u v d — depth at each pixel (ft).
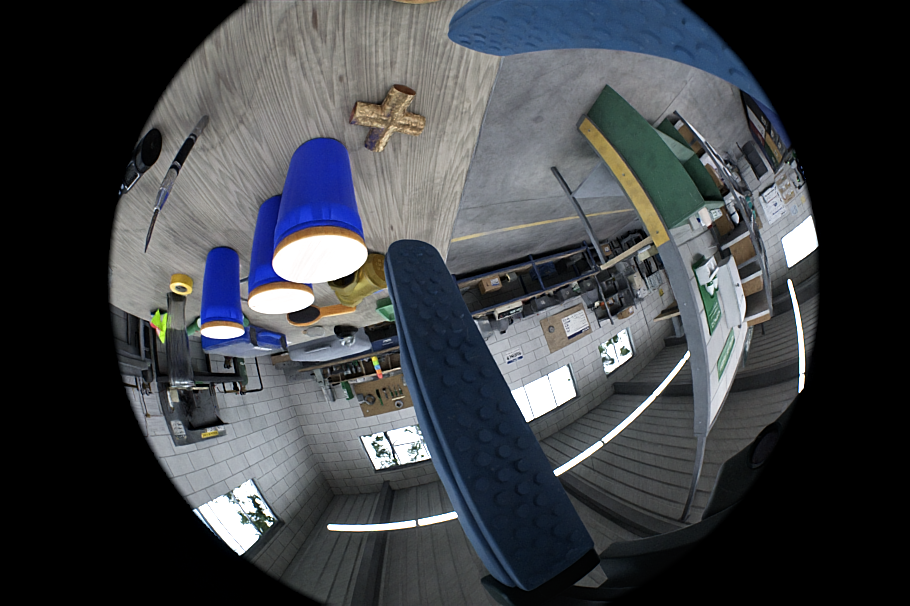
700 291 2.674
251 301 0.551
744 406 2.686
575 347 13.925
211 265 0.633
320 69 0.338
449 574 2.553
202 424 2.611
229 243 0.729
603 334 14.578
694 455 3.267
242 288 1.129
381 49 0.361
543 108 3.389
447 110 0.665
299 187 0.469
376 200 1.017
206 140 0.264
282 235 0.426
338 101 0.473
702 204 2.062
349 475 9.076
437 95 0.589
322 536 3.828
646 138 2.619
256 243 0.596
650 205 3.031
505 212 7.237
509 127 3.774
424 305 0.184
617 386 13.076
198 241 0.559
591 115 3.522
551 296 12.458
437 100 0.610
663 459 4.479
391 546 4.164
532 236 10.185
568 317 14.429
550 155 4.911
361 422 10.489
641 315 15.766
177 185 0.269
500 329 12.540
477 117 0.731
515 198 6.554
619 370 13.918
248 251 0.869
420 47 0.393
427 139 0.775
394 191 1.006
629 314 14.096
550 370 13.197
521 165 5.076
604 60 2.138
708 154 2.833
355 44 0.312
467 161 0.970
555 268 13.478
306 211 0.445
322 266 0.565
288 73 0.290
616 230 14.209
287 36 0.174
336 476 8.837
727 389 2.260
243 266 0.945
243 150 0.416
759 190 4.770
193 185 0.343
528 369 13.019
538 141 4.335
